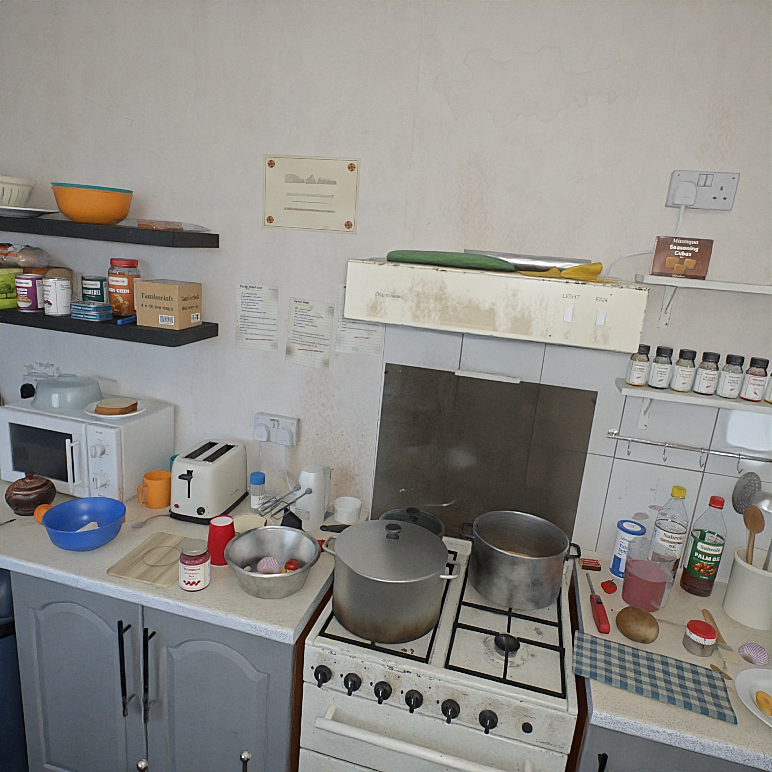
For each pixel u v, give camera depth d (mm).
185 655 1414
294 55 1581
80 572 1412
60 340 2007
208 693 1423
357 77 1552
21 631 1547
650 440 1535
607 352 1544
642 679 1203
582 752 1192
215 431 1926
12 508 1630
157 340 1624
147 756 1543
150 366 1935
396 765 1291
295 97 1607
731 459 1525
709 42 1332
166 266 1833
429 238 1599
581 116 1434
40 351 2040
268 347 1803
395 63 1519
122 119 1757
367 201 1620
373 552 1266
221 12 1606
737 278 1427
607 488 1628
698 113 1369
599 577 1585
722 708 1137
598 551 1676
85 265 1910
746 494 1534
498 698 1186
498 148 1501
